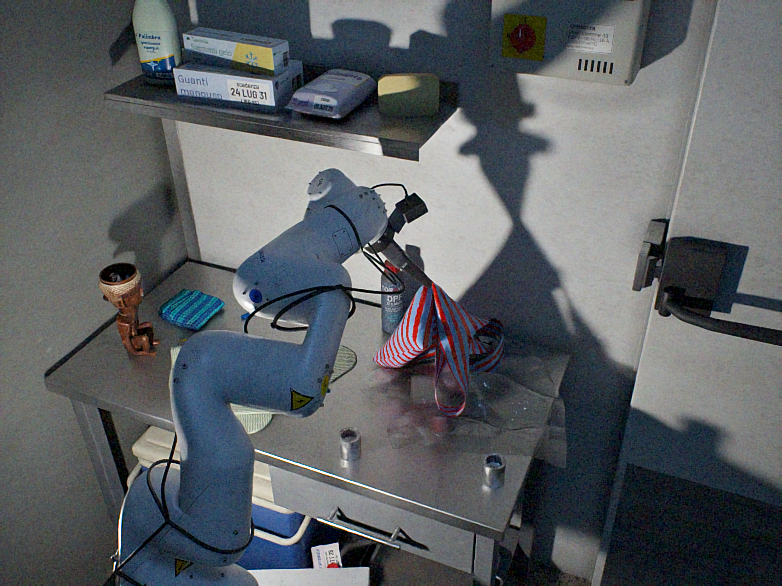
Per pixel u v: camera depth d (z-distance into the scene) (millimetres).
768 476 1523
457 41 1396
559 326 1640
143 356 1653
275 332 1717
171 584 928
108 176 1684
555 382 1566
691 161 1253
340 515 1477
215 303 1780
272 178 1739
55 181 1549
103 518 1928
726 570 1700
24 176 1475
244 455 872
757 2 1096
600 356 1639
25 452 1633
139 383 1581
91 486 1858
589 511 1899
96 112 1611
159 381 1585
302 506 1513
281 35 1535
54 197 1555
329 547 1763
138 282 1564
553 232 1526
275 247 965
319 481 1395
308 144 1650
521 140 1449
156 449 1752
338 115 1367
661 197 1399
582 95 1358
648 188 1400
